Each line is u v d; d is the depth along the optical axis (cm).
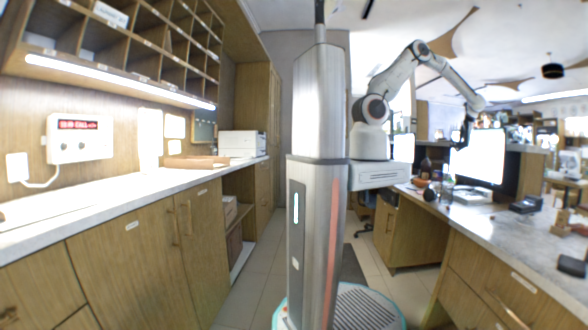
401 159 231.2
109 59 55.2
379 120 68.1
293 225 66.6
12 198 24.2
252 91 233.8
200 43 115.7
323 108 54.3
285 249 201.7
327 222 55.8
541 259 28.8
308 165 56.6
